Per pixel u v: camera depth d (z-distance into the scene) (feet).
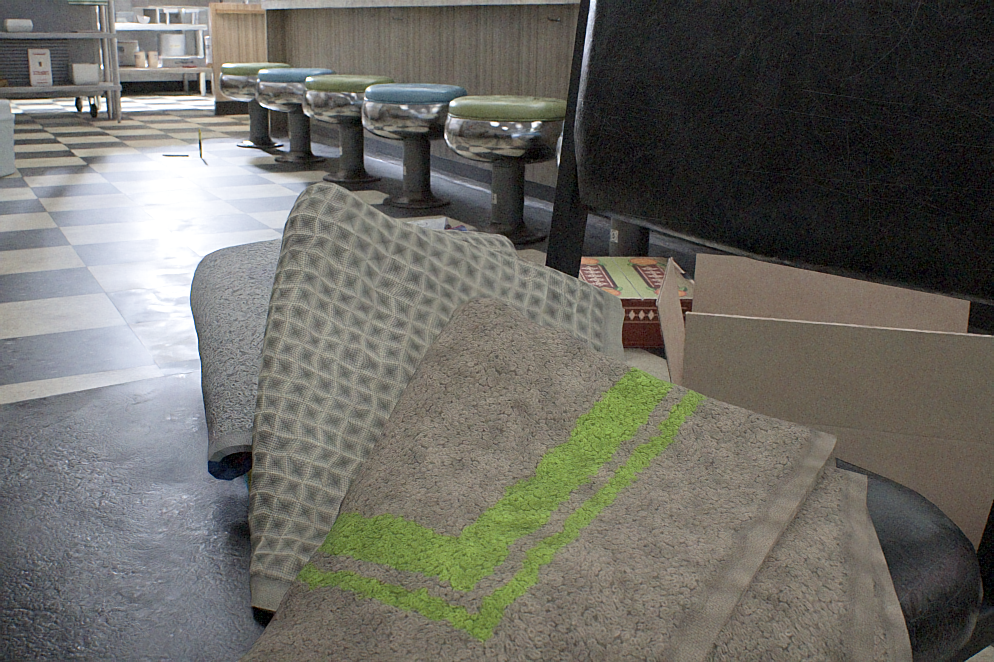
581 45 2.123
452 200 12.674
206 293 1.588
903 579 1.149
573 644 0.846
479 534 0.964
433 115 11.553
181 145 17.773
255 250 1.706
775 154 1.666
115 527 1.209
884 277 1.533
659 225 1.899
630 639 0.856
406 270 1.351
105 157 16.093
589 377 1.198
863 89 1.539
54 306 7.724
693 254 9.836
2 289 8.181
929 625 1.143
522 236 10.348
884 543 1.203
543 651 0.840
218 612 1.041
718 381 4.112
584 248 10.077
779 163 1.659
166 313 7.594
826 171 1.588
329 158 16.375
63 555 1.140
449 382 1.157
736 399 4.134
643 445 1.135
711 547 0.966
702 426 1.168
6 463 1.373
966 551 1.247
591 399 1.174
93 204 11.998
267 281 1.534
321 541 1.094
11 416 1.535
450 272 1.379
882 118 1.513
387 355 1.284
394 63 15.547
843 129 1.566
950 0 1.434
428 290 1.354
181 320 7.424
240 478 1.356
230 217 11.336
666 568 0.923
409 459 1.079
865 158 1.535
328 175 14.282
